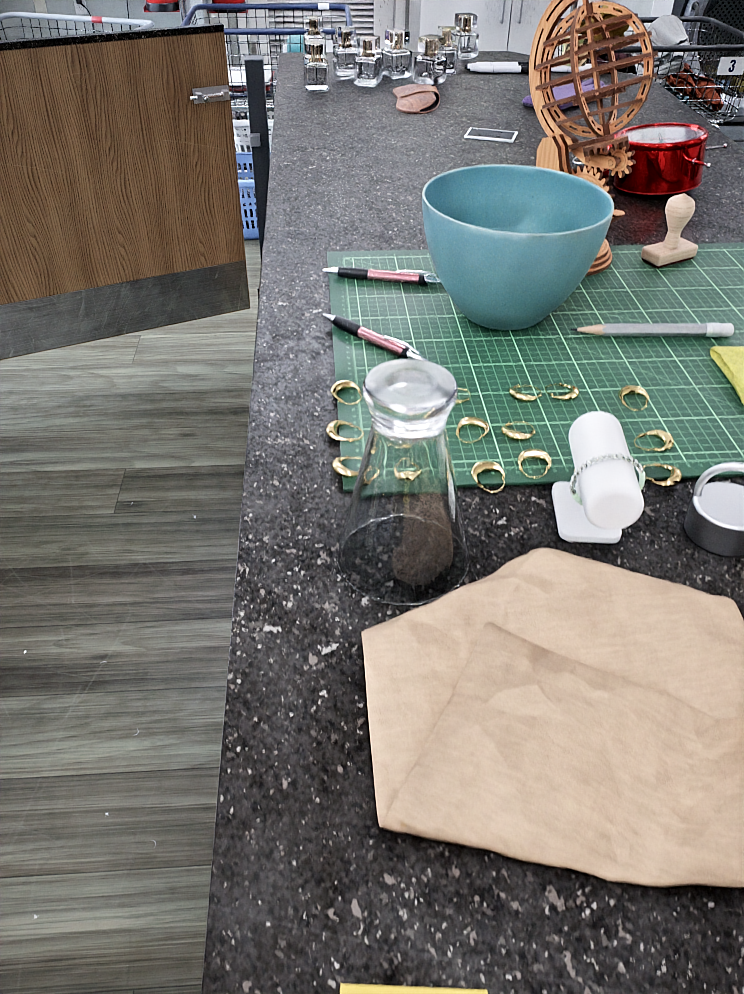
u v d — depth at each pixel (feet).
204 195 7.497
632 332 2.700
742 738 1.472
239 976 1.230
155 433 7.484
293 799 1.451
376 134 4.436
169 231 7.549
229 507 6.698
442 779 1.396
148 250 7.566
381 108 4.824
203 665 5.460
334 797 1.454
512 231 2.911
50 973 4.011
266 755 1.518
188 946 4.110
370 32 15.469
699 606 1.693
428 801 1.374
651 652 1.649
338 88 5.164
